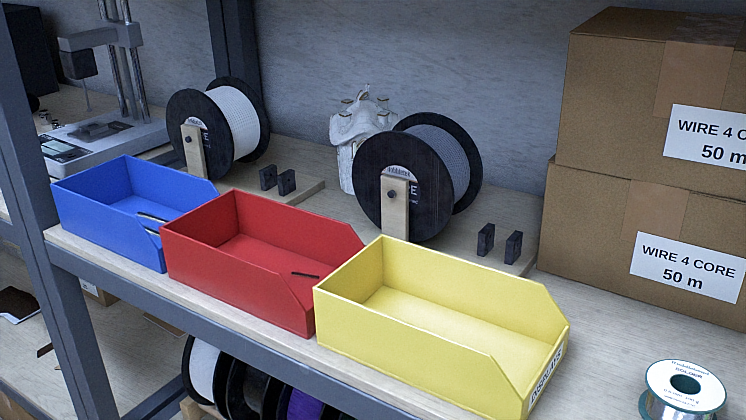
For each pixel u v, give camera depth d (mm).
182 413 975
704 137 490
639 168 529
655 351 517
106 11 939
